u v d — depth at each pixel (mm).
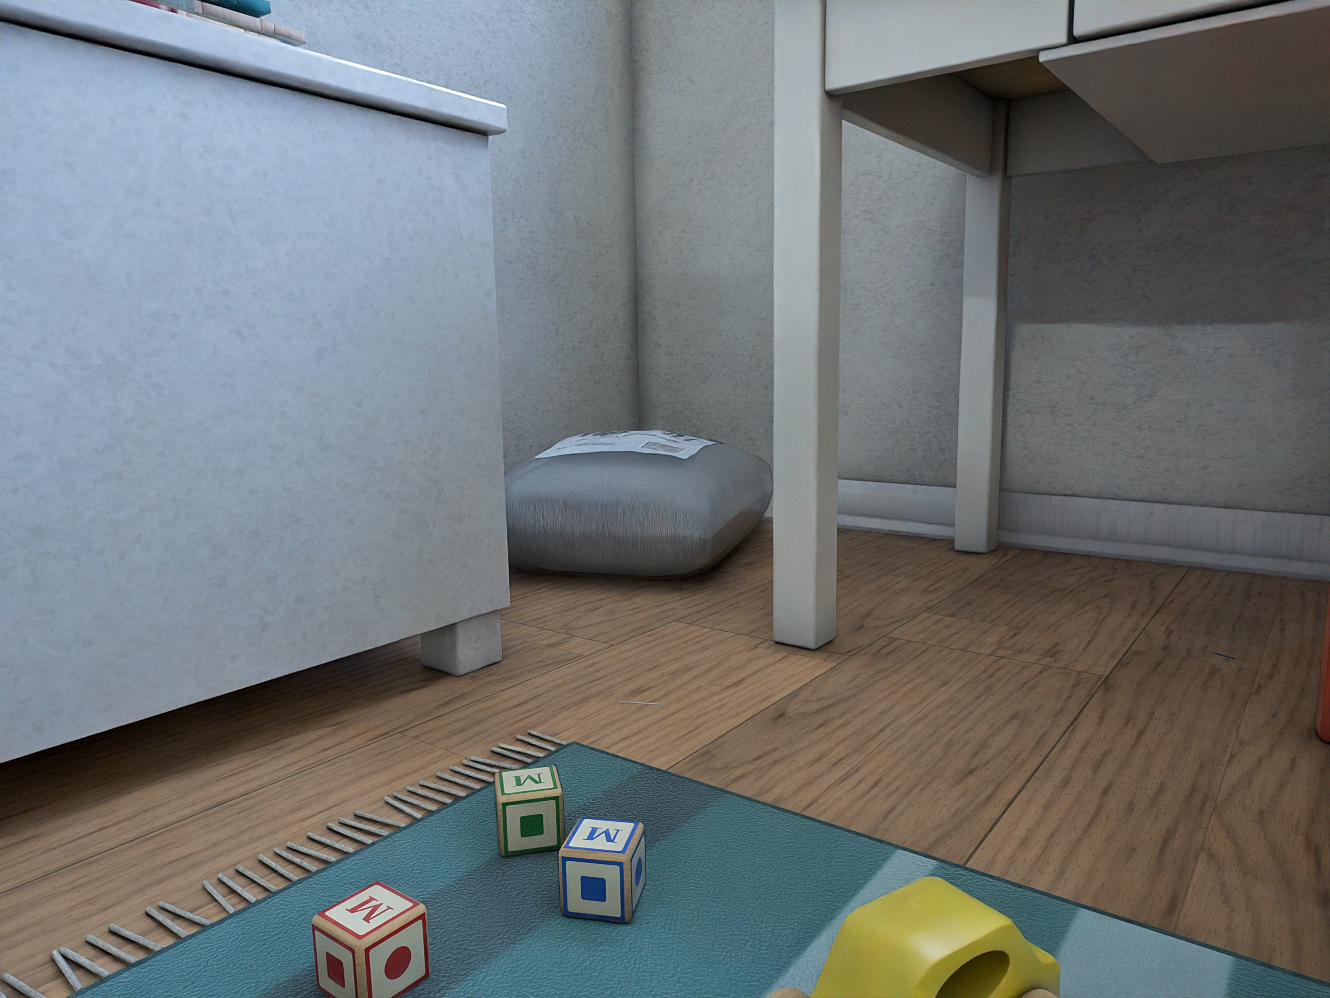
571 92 1410
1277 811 521
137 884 467
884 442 1343
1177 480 1122
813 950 399
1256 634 839
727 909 429
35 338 491
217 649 585
